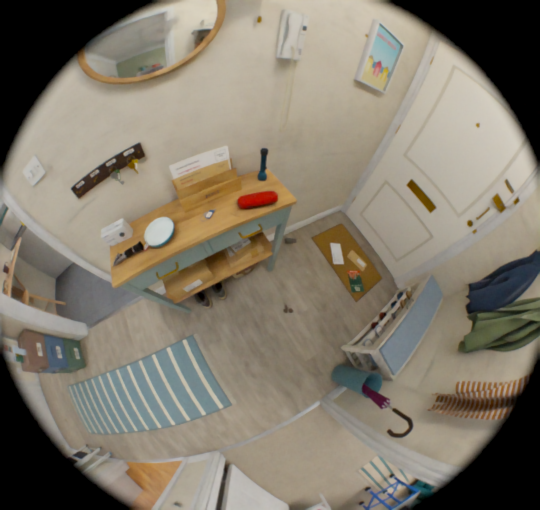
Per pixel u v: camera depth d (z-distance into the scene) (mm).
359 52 251
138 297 1127
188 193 544
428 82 284
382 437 331
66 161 170
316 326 1207
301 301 1281
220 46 181
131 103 207
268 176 693
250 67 283
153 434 631
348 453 693
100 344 871
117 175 339
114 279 426
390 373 672
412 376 575
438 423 190
